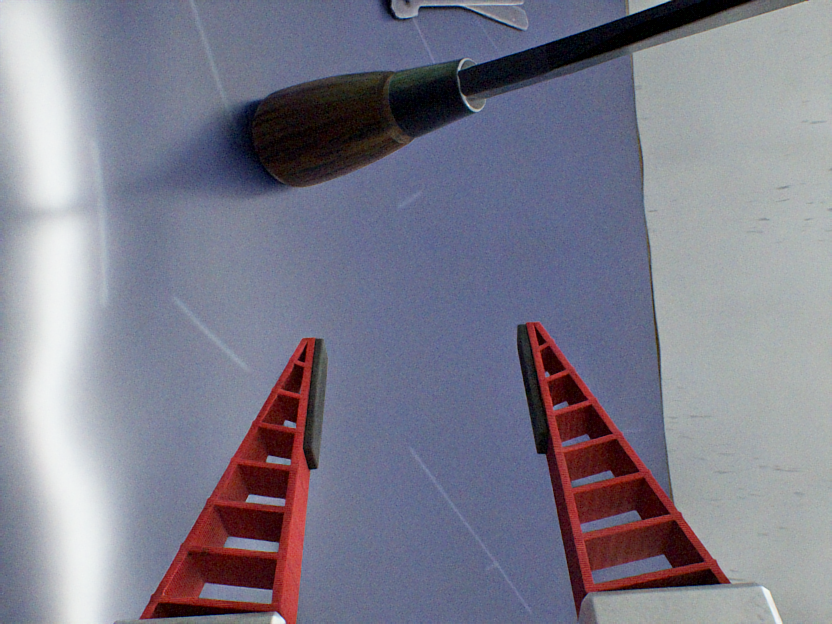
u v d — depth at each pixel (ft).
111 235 0.795
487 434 1.379
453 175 1.336
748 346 2.012
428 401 1.237
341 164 0.906
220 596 0.882
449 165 1.328
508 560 1.414
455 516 1.281
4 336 0.702
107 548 0.772
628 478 0.424
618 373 1.901
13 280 0.711
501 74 0.754
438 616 1.226
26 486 0.710
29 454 0.714
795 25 1.855
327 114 0.864
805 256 1.895
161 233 0.845
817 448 1.914
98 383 0.774
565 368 0.499
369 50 1.164
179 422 0.850
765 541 2.039
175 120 0.868
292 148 0.905
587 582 0.376
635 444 1.967
